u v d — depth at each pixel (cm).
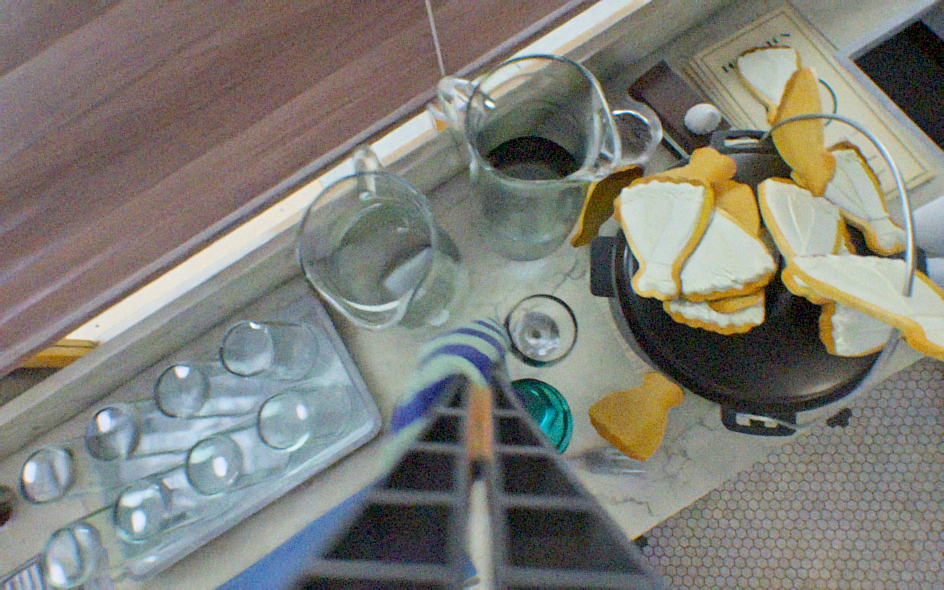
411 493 7.7
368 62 40.8
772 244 37.7
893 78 74.8
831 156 34.1
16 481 56.8
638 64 57.7
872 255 38.0
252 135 40.8
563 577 6.1
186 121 36.3
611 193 47.6
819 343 36.9
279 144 41.3
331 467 52.5
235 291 52.1
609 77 57.1
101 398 57.6
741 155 41.6
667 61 57.3
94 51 27.9
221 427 54.8
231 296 52.6
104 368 50.9
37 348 47.2
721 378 38.0
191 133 36.6
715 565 123.2
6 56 24.1
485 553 48.8
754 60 54.6
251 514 52.5
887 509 121.0
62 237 37.0
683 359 38.7
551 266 54.0
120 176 36.6
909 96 74.2
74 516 55.0
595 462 49.1
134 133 32.8
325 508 51.7
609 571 7.0
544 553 7.7
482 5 41.1
